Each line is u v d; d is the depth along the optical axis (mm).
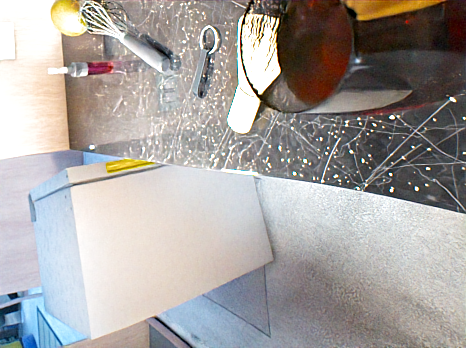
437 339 792
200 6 434
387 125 235
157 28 531
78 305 974
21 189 2678
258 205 1177
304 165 293
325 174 275
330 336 962
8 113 875
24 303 5084
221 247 1078
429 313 794
